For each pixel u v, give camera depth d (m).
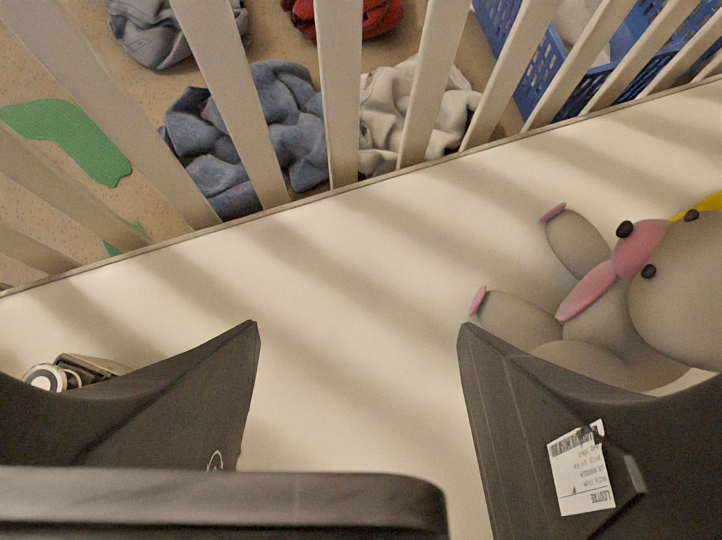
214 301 0.453
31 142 1.068
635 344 0.344
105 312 0.449
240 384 0.133
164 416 0.085
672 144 0.499
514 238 0.473
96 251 1.016
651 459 0.059
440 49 0.438
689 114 0.508
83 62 0.324
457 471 0.425
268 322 0.450
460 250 0.469
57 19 0.288
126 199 1.043
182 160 1.041
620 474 0.064
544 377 0.095
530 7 0.422
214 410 0.112
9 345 0.440
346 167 0.600
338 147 0.546
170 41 1.102
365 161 0.995
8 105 1.085
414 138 0.585
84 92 0.349
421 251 0.468
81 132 1.071
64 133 1.069
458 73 1.101
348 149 0.558
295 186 1.023
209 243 0.466
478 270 0.465
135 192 1.047
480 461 0.131
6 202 1.036
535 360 0.107
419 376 0.442
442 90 0.504
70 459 0.061
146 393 0.081
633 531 0.064
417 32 1.150
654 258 0.292
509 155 0.493
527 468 0.098
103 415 0.068
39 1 0.274
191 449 0.099
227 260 0.462
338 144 0.540
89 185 1.048
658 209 0.483
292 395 0.436
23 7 0.274
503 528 0.114
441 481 0.423
